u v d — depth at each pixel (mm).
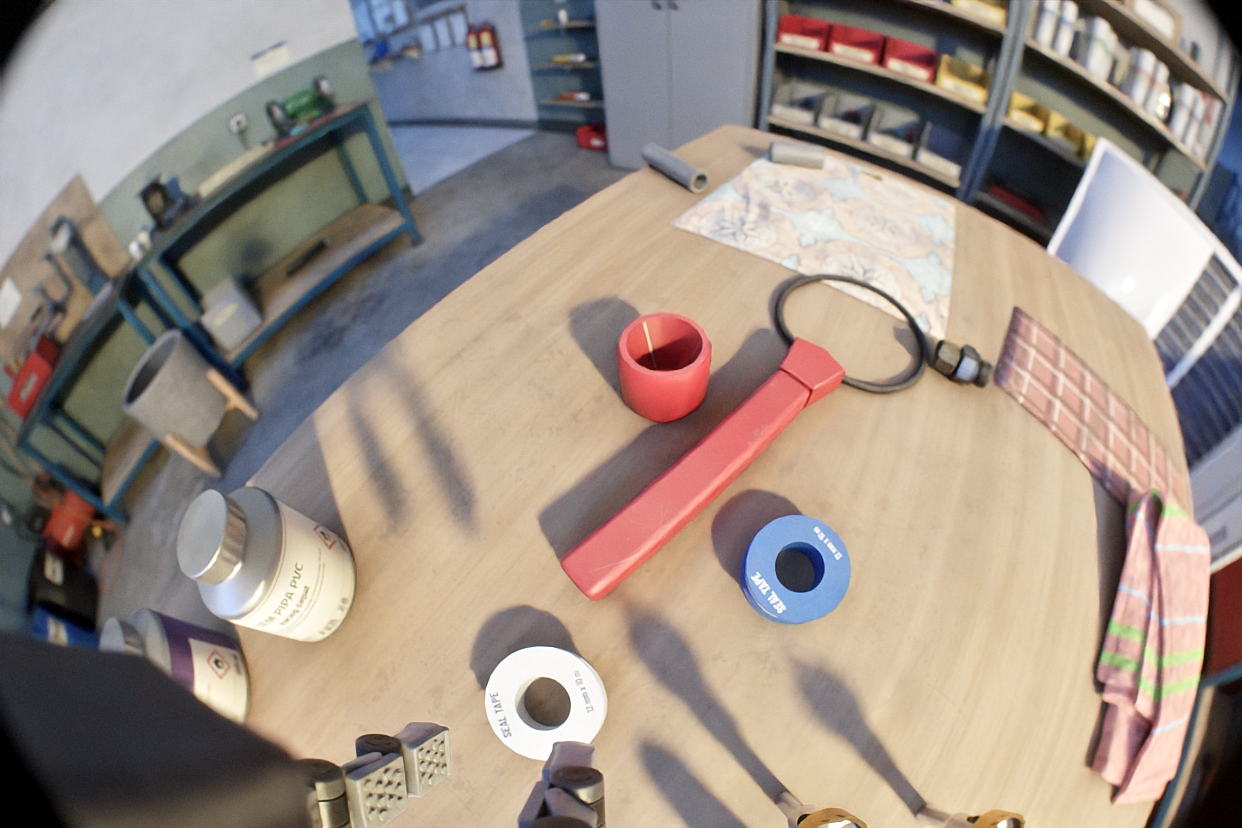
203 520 121
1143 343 257
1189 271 324
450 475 234
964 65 981
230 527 123
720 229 367
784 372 237
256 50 1014
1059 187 1069
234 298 1272
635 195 421
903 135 1330
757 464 226
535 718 154
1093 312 291
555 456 238
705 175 409
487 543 209
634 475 228
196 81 845
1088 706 95
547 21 2099
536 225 1948
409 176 2696
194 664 114
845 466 220
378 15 2659
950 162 1178
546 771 74
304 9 1061
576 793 64
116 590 809
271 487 233
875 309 296
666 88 1730
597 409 256
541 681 165
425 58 2926
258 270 1716
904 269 325
